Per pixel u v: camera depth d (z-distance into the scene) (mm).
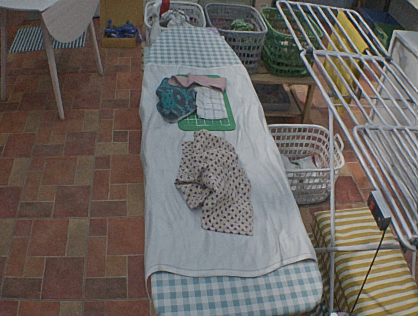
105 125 2623
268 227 896
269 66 2663
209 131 1117
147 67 1320
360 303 1387
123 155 2442
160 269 776
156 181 944
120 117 2703
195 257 814
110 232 2015
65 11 2339
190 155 1013
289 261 833
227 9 2658
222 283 781
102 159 2389
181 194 935
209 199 872
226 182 922
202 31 1575
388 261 1537
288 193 977
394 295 1418
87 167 2324
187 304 738
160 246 813
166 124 1112
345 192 2451
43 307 1653
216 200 868
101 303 1724
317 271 826
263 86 2979
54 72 2440
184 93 1183
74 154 2387
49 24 2199
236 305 749
